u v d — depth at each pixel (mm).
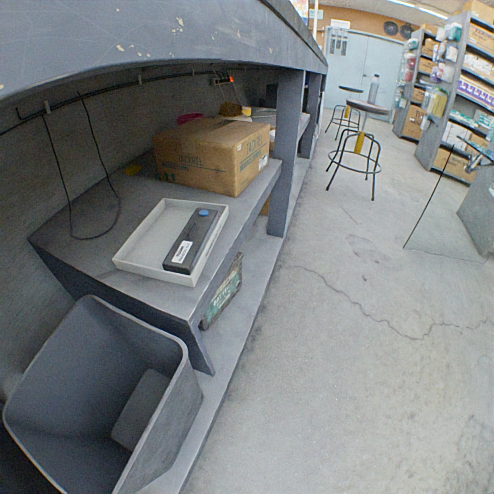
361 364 750
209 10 116
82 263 455
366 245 1238
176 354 405
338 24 3235
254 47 211
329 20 3278
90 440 373
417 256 1170
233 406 661
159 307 384
